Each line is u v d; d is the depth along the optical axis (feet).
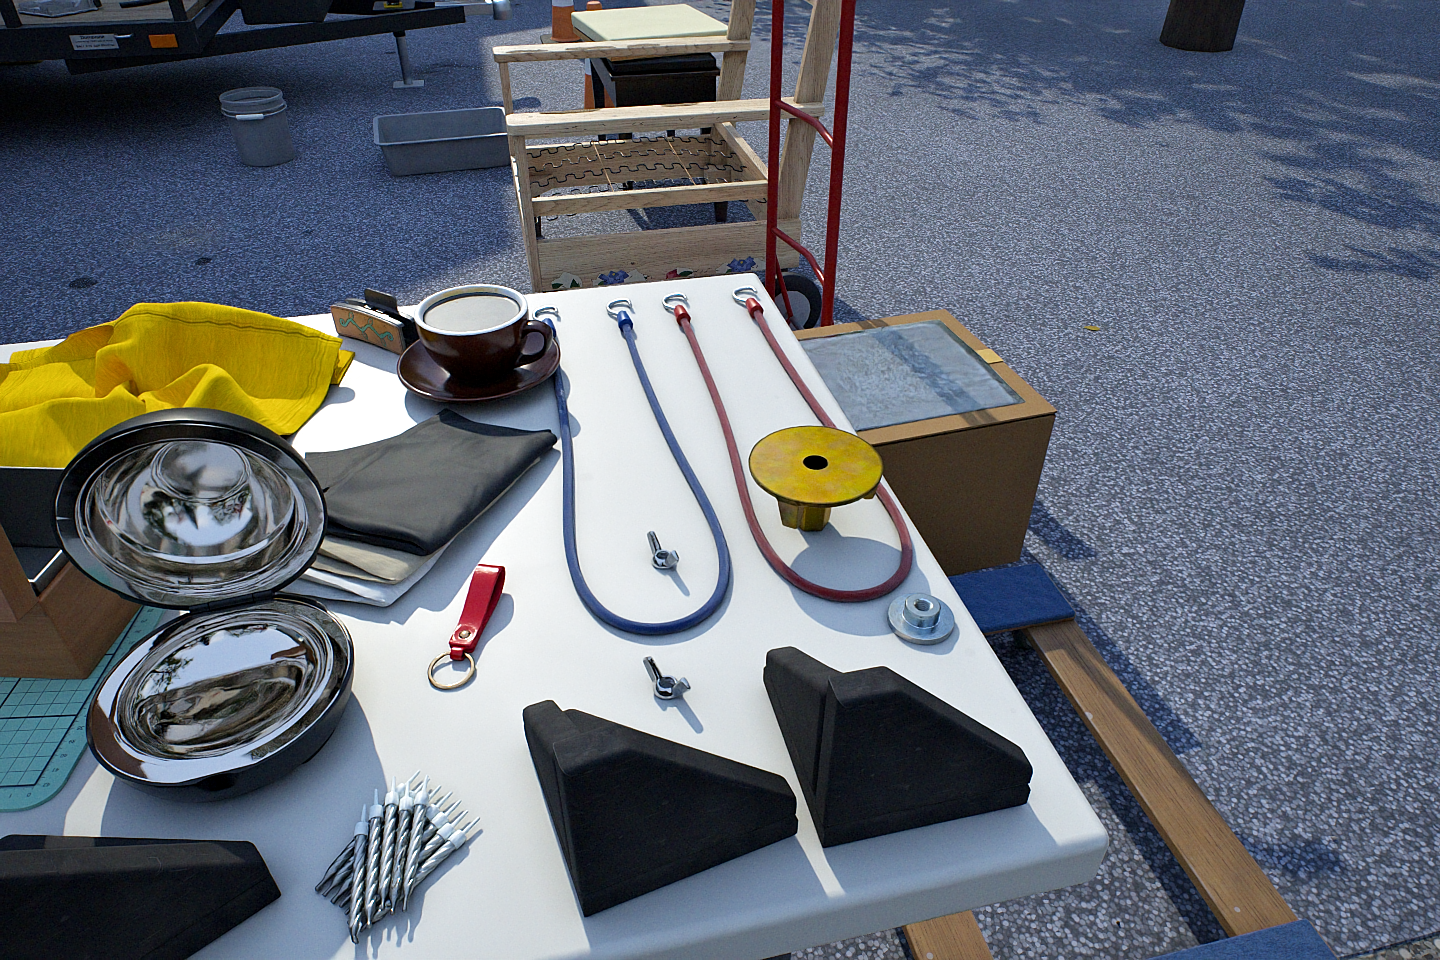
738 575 2.256
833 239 6.225
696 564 2.286
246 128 11.528
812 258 6.836
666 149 9.295
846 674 1.493
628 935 1.555
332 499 2.340
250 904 1.557
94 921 1.360
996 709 1.936
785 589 2.218
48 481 2.160
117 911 1.380
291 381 2.886
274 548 2.013
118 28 11.501
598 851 1.479
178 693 1.897
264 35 12.926
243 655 1.977
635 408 2.847
